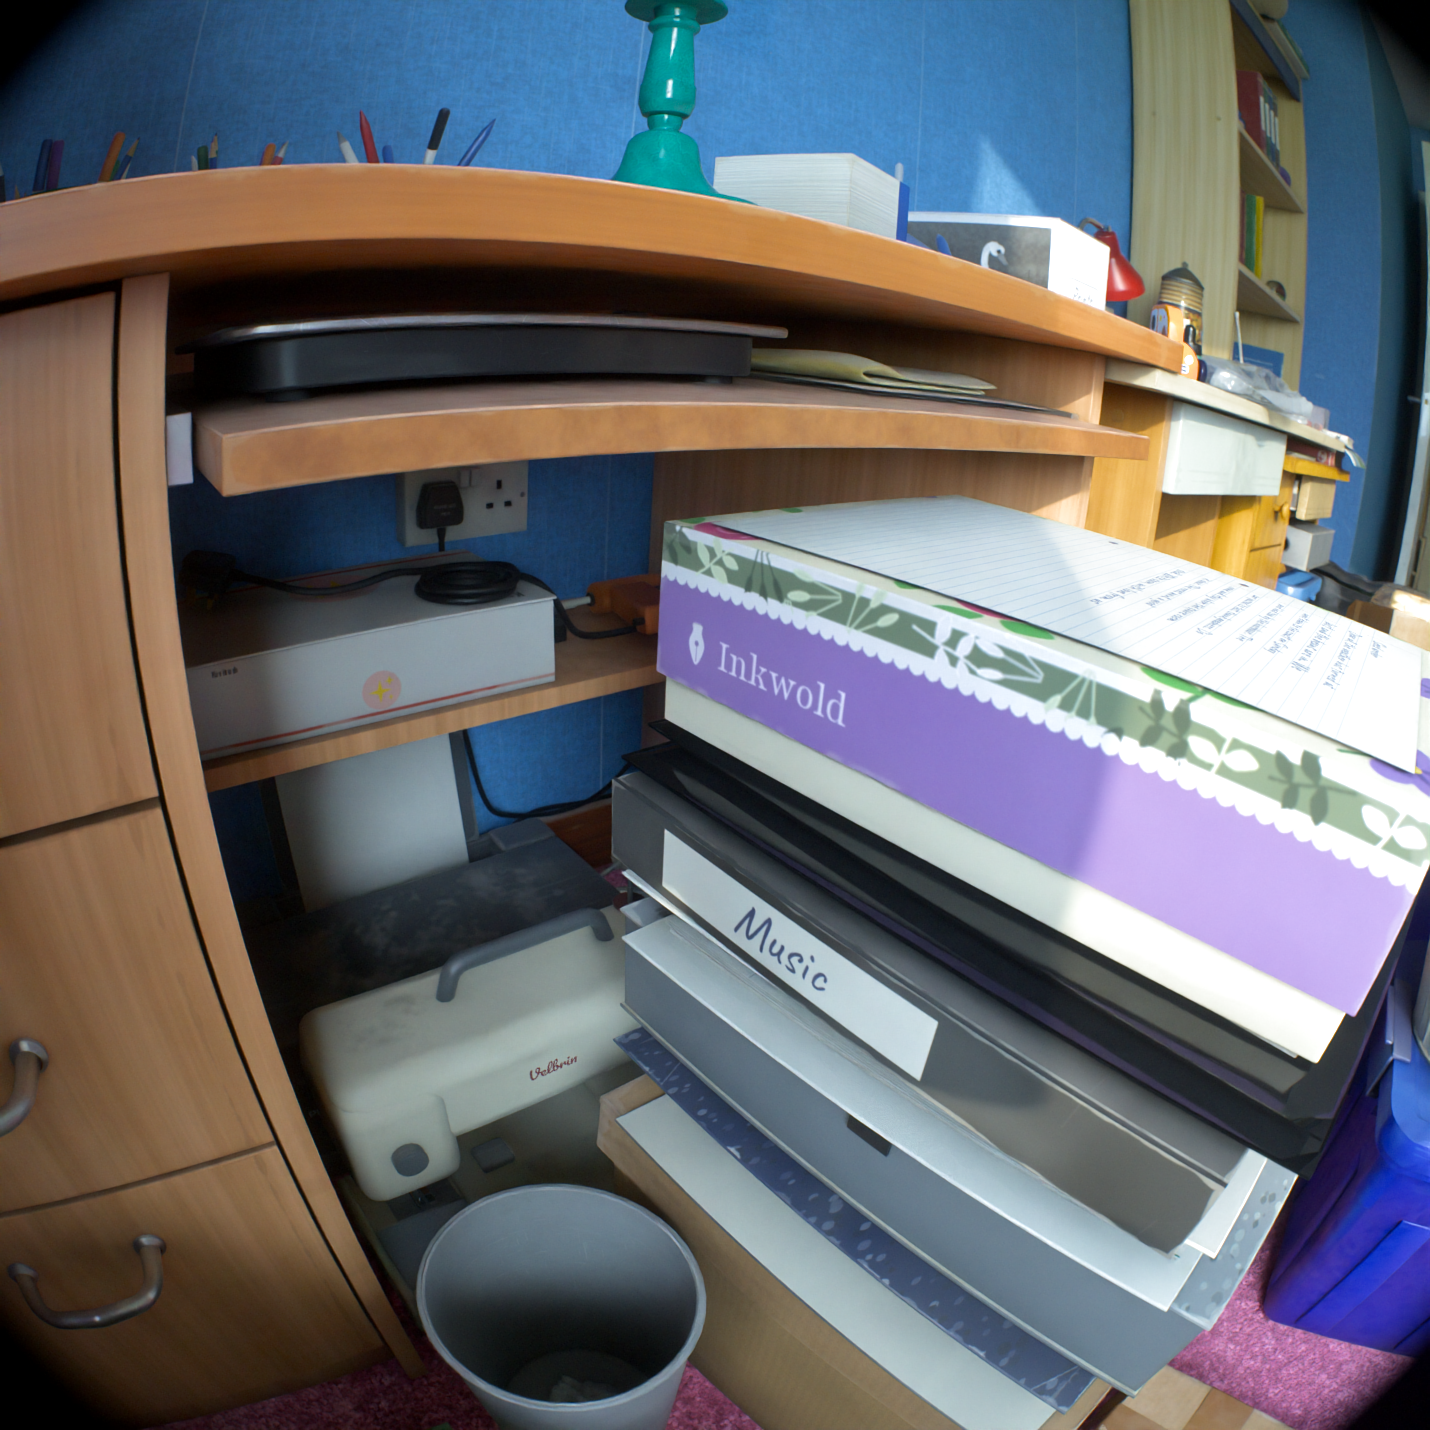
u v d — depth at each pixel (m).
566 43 0.757
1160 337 0.544
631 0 0.298
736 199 0.323
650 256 0.296
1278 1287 0.521
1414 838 0.178
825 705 0.338
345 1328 0.427
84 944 0.265
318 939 0.796
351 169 0.201
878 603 0.308
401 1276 0.531
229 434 0.204
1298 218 1.759
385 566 0.765
